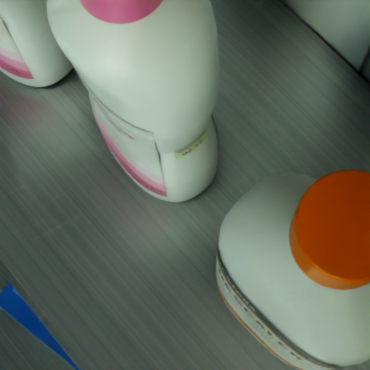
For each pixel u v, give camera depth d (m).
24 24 0.491
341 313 0.303
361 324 0.309
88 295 0.518
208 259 0.511
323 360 0.343
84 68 0.352
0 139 0.570
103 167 0.548
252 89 0.547
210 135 0.454
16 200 0.551
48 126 0.566
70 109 0.568
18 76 0.560
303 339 0.333
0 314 0.923
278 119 0.536
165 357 0.494
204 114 0.386
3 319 0.920
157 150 0.429
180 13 0.343
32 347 0.902
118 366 0.497
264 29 0.562
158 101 0.352
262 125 0.537
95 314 0.512
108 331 0.507
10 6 0.462
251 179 0.525
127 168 0.506
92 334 0.508
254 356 0.483
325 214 0.264
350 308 0.301
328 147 0.522
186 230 0.521
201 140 0.441
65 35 0.353
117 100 0.361
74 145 0.557
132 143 0.439
